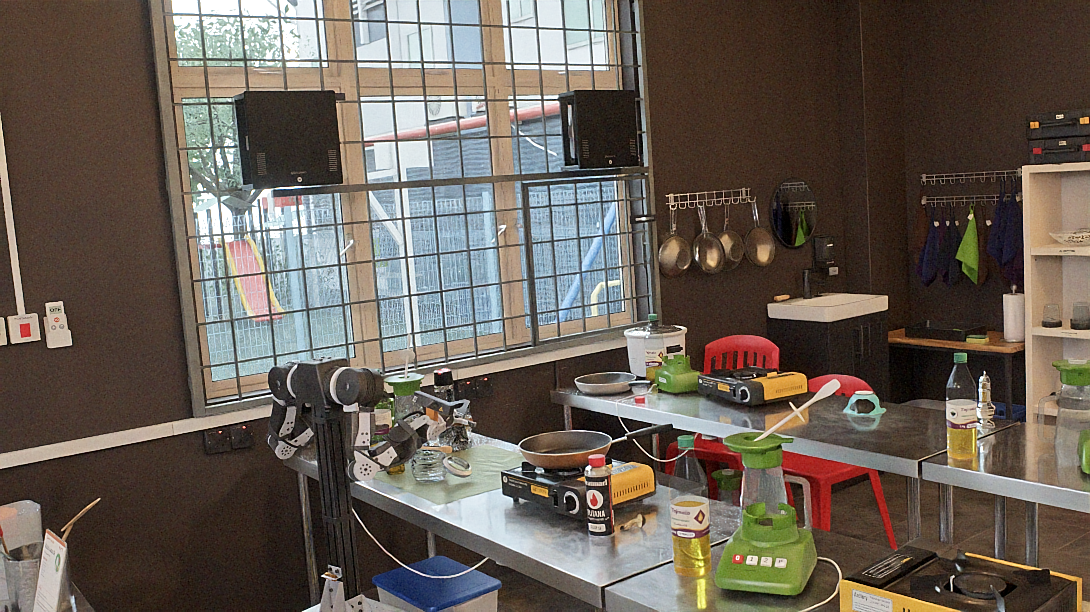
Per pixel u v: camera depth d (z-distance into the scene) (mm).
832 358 5071
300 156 3591
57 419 3317
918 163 5691
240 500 3706
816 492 4105
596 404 4129
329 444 2795
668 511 2657
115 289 3408
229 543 3689
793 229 5433
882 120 5606
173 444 3550
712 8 5014
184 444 3574
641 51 4688
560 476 2750
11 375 3228
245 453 3709
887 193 5666
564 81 4594
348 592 2863
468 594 3301
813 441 3243
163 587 3552
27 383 3257
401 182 3977
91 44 3319
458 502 2868
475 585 3370
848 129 5605
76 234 3324
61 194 3290
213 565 3657
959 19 5377
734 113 5143
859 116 5536
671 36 4859
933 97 5562
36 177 3242
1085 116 4591
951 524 2918
